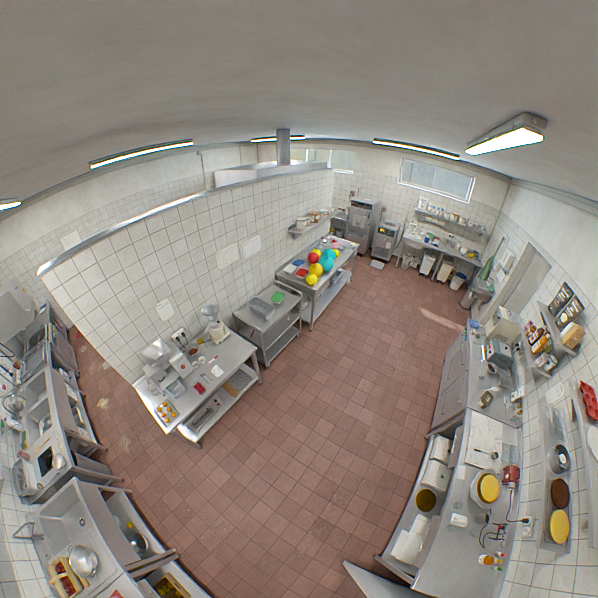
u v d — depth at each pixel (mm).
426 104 607
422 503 1196
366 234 4742
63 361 2113
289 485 1648
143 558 759
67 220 2607
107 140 942
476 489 740
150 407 1509
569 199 914
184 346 2058
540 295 1385
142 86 390
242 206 2041
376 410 2265
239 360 1963
